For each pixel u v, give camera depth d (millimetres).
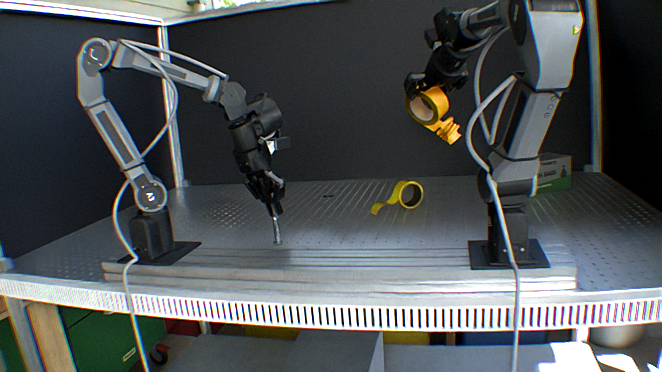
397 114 1631
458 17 811
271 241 1095
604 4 1295
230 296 816
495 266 721
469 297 730
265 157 978
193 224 1293
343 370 1193
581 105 1478
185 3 3268
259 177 999
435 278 751
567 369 1444
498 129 1561
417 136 1630
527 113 617
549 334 2063
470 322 708
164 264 863
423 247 855
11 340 1594
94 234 1260
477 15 737
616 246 844
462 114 1579
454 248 840
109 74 1476
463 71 941
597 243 874
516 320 673
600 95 1429
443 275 746
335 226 1170
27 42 1126
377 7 1572
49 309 1285
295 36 1657
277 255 881
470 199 1304
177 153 1829
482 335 1990
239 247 944
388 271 766
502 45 1502
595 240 891
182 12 3243
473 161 1602
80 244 1172
